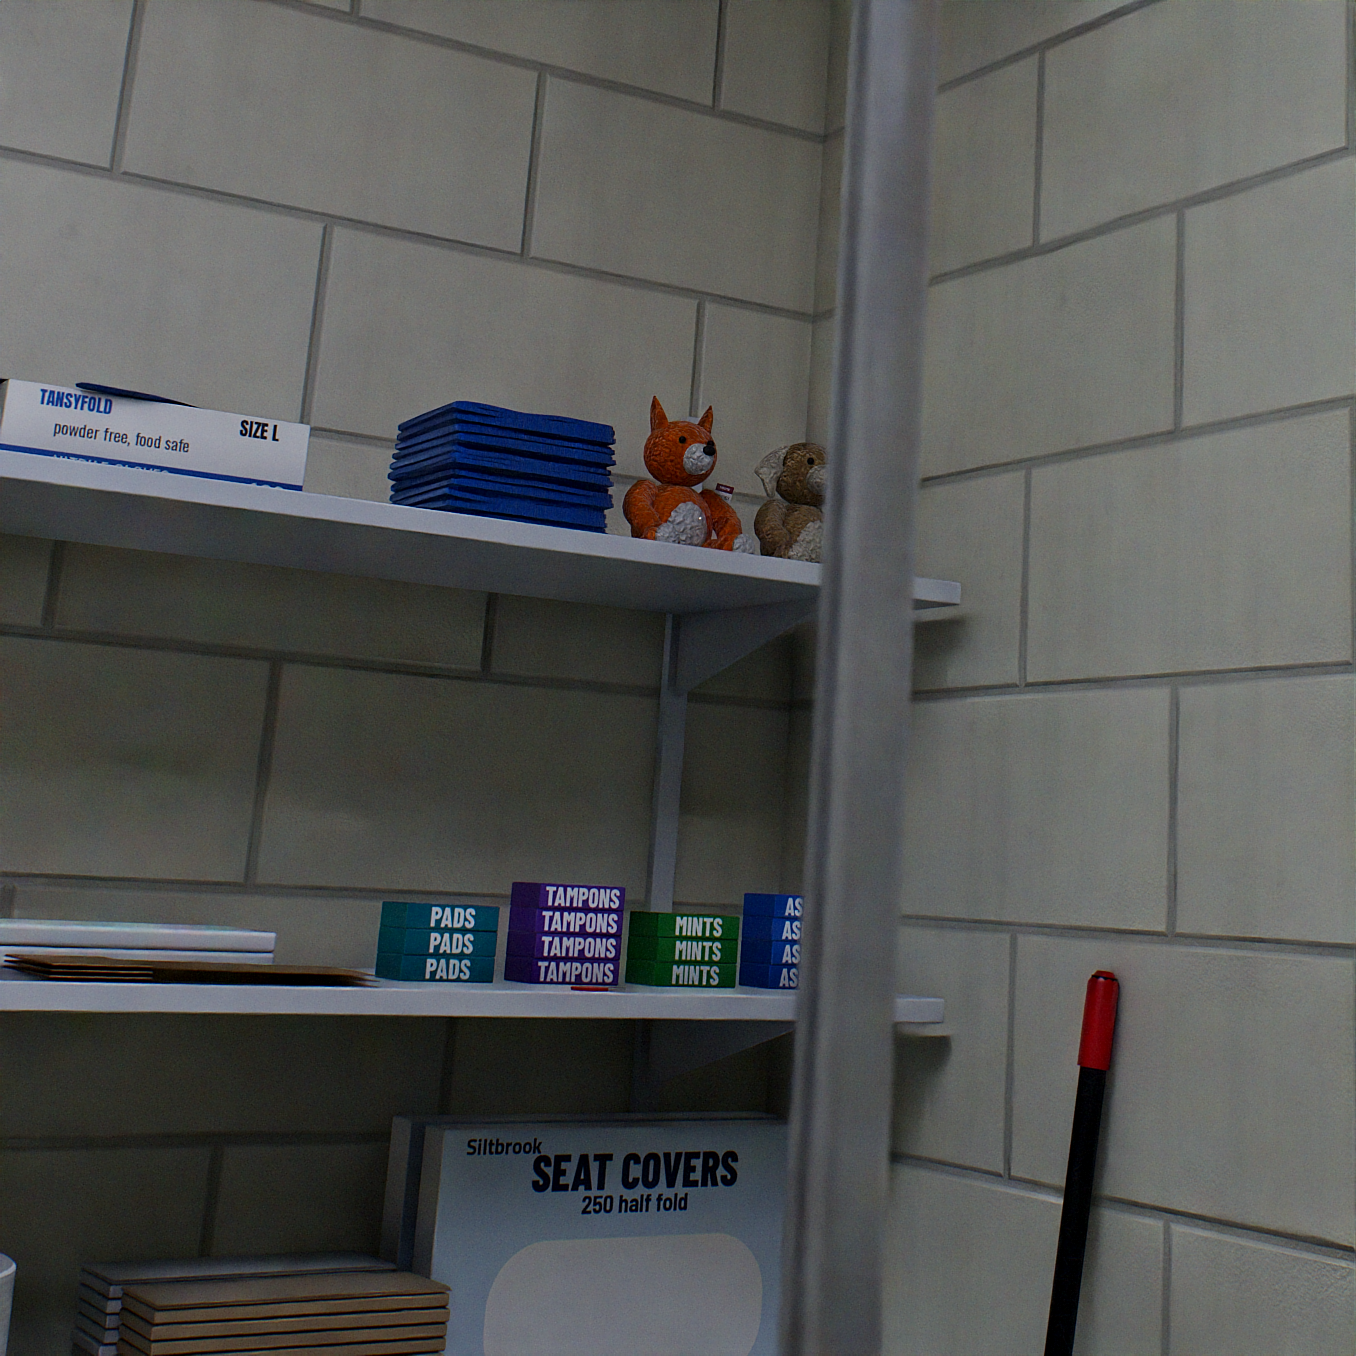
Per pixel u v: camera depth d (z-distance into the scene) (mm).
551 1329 1918
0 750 1908
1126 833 1885
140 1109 1913
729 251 2416
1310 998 1684
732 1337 2008
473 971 1865
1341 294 1802
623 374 2314
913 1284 1997
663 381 2338
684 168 2405
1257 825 1764
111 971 1614
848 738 562
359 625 2105
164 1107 1924
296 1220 1966
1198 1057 1767
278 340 2116
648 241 2362
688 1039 2112
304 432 1870
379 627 2115
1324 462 1781
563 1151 1956
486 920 1879
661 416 2129
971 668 2103
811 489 2180
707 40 2454
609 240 2336
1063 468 2049
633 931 1996
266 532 1844
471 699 2152
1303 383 1818
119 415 1788
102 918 1927
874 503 578
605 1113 2095
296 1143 1979
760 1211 2048
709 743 2284
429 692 2130
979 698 2084
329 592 2095
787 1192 542
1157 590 1913
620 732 2231
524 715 2179
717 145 2434
